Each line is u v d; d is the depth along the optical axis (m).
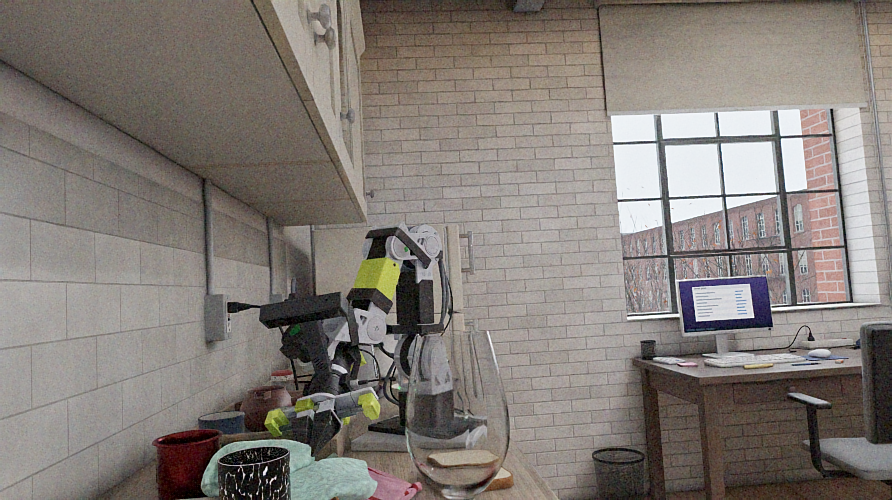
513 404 3.192
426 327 1.030
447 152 3.267
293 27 0.701
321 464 0.746
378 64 3.275
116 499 0.811
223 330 1.317
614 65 3.357
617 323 3.266
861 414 3.330
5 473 0.637
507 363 3.206
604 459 3.206
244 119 0.934
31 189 0.709
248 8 0.582
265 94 0.827
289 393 1.277
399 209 3.224
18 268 0.677
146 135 0.991
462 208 3.250
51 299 0.738
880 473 2.070
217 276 1.424
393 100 3.266
